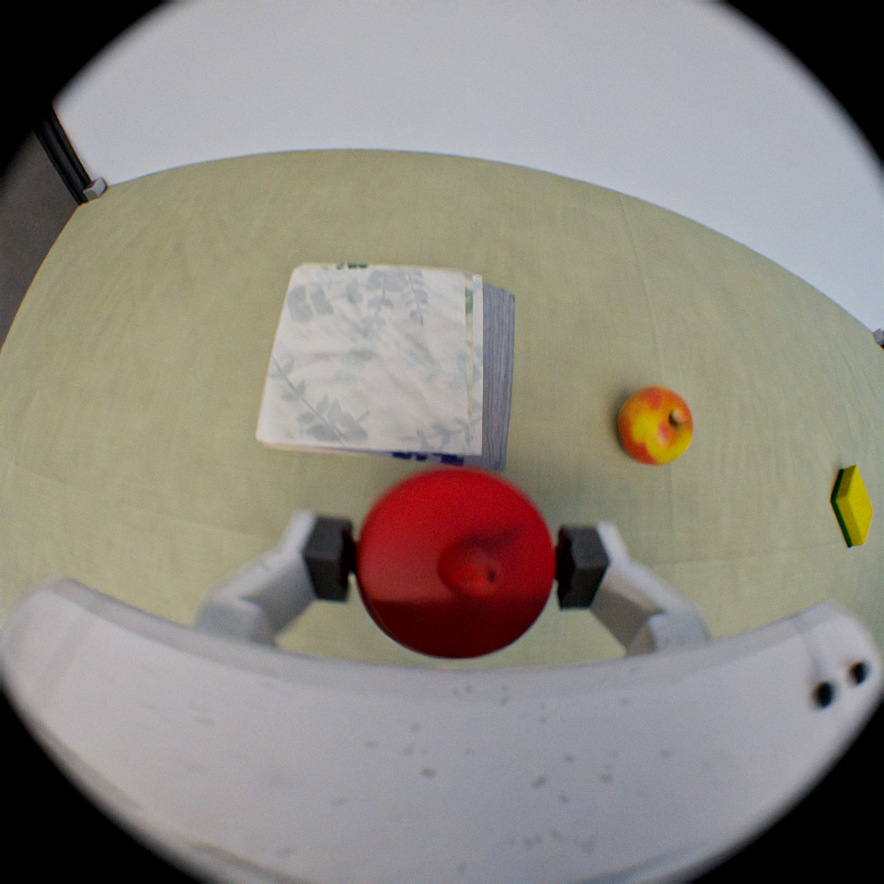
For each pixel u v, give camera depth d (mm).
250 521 247
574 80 259
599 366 309
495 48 237
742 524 281
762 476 297
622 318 328
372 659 228
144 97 226
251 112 300
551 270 336
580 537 92
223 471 255
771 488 295
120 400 260
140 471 246
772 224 351
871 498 313
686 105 244
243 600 69
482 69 263
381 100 306
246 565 237
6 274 442
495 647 80
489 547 87
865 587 271
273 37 207
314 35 215
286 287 304
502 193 364
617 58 218
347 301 290
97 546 221
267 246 317
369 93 296
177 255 308
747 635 51
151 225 320
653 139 304
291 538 87
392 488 105
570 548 89
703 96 224
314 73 263
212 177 347
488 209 353
